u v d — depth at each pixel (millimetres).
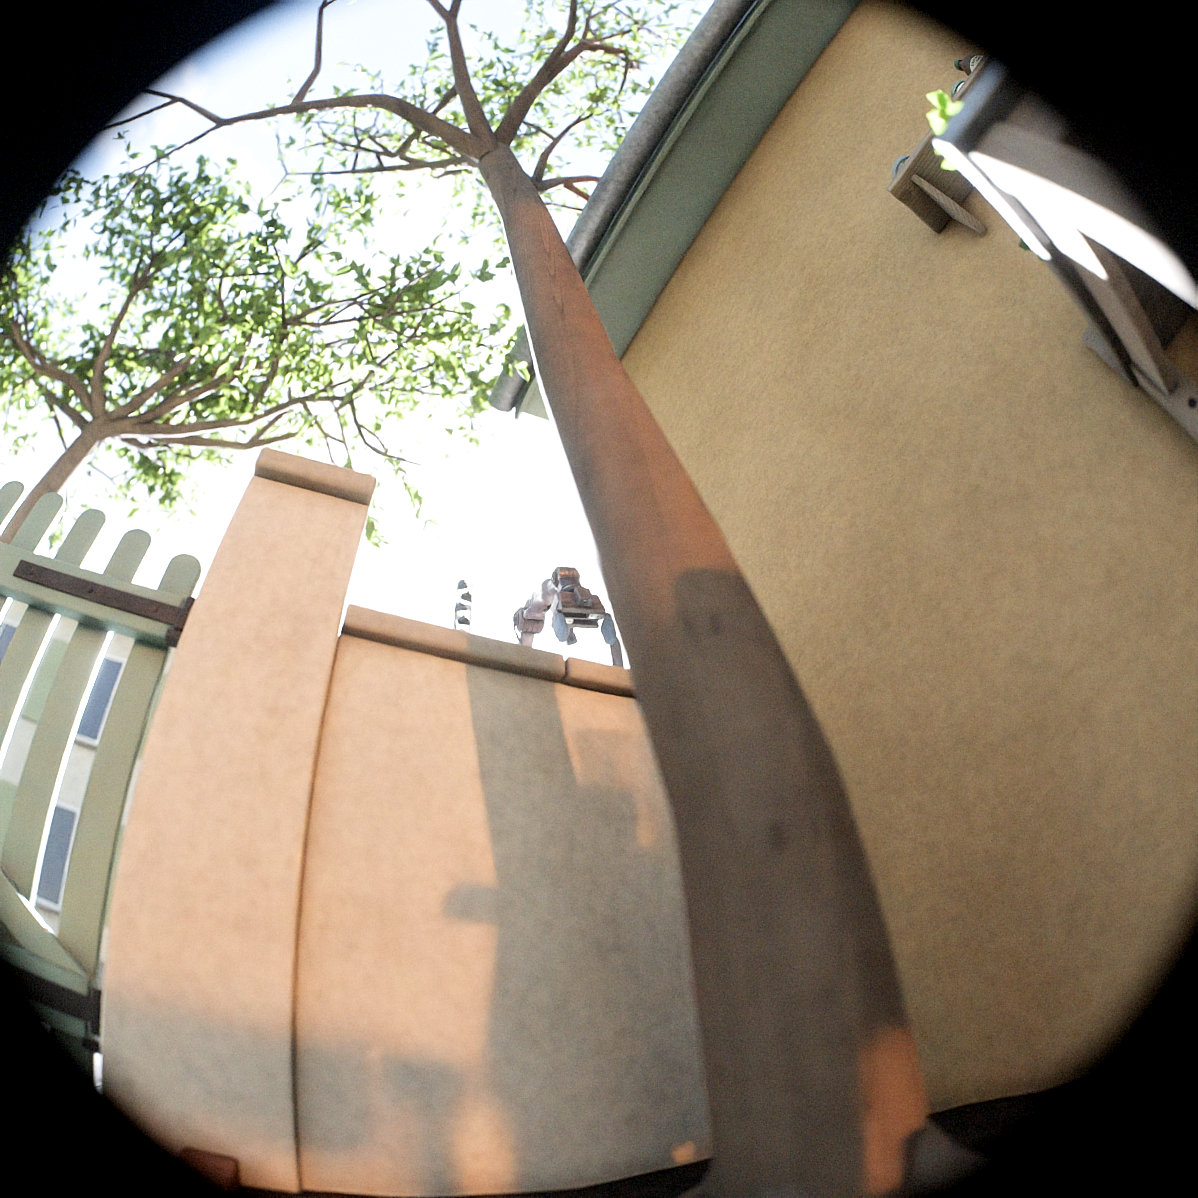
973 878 627
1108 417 556
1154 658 467
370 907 665
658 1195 440
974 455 781
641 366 2117
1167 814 402
